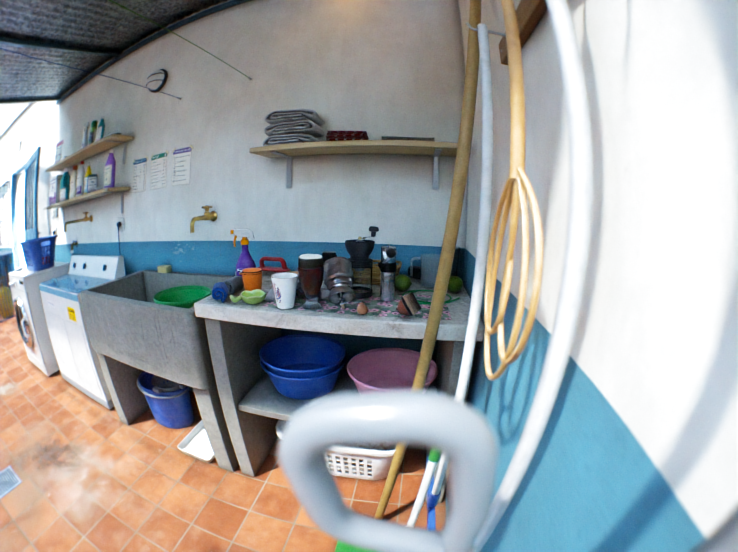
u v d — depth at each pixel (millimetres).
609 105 240
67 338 1295
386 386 1328
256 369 1306
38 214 1820
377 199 1402
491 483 139
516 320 350
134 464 1023
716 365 103
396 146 1155
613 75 213
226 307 963
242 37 1290
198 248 1571
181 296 1329
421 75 1252
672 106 136
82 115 1516
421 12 1166
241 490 1089
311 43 1270
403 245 1429
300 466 146
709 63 78
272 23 1257
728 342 95
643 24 129
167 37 1318
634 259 232
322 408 144
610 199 274
